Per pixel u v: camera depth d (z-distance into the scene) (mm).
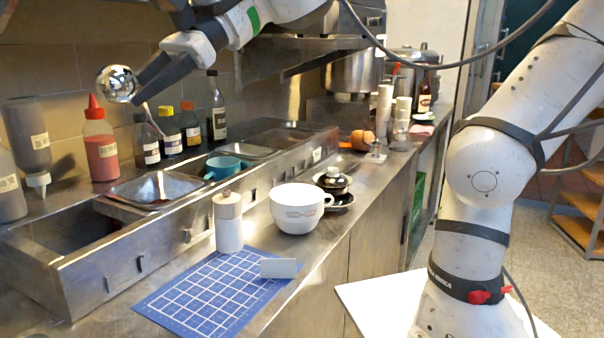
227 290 612
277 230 808
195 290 611
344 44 1092
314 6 486
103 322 542
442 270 603
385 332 659
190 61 476
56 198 722
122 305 577
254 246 746
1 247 582
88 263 544
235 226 702
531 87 469
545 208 2875
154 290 613
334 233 799
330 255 736
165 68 468
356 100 1676
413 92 2060
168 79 472
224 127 1084
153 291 610
